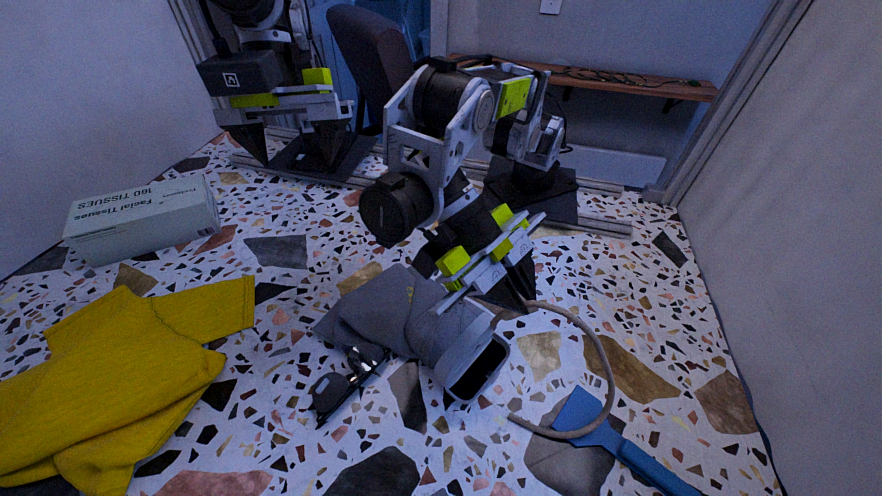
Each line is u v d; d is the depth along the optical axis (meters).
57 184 0.702
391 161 0.358
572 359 0.581
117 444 0.439
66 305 0.620
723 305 0.651
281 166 0.890
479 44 1.358
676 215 0.863
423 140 0.324
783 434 0.482
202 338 0.574
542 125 0.685
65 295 0.635
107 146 0.778
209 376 0.510
